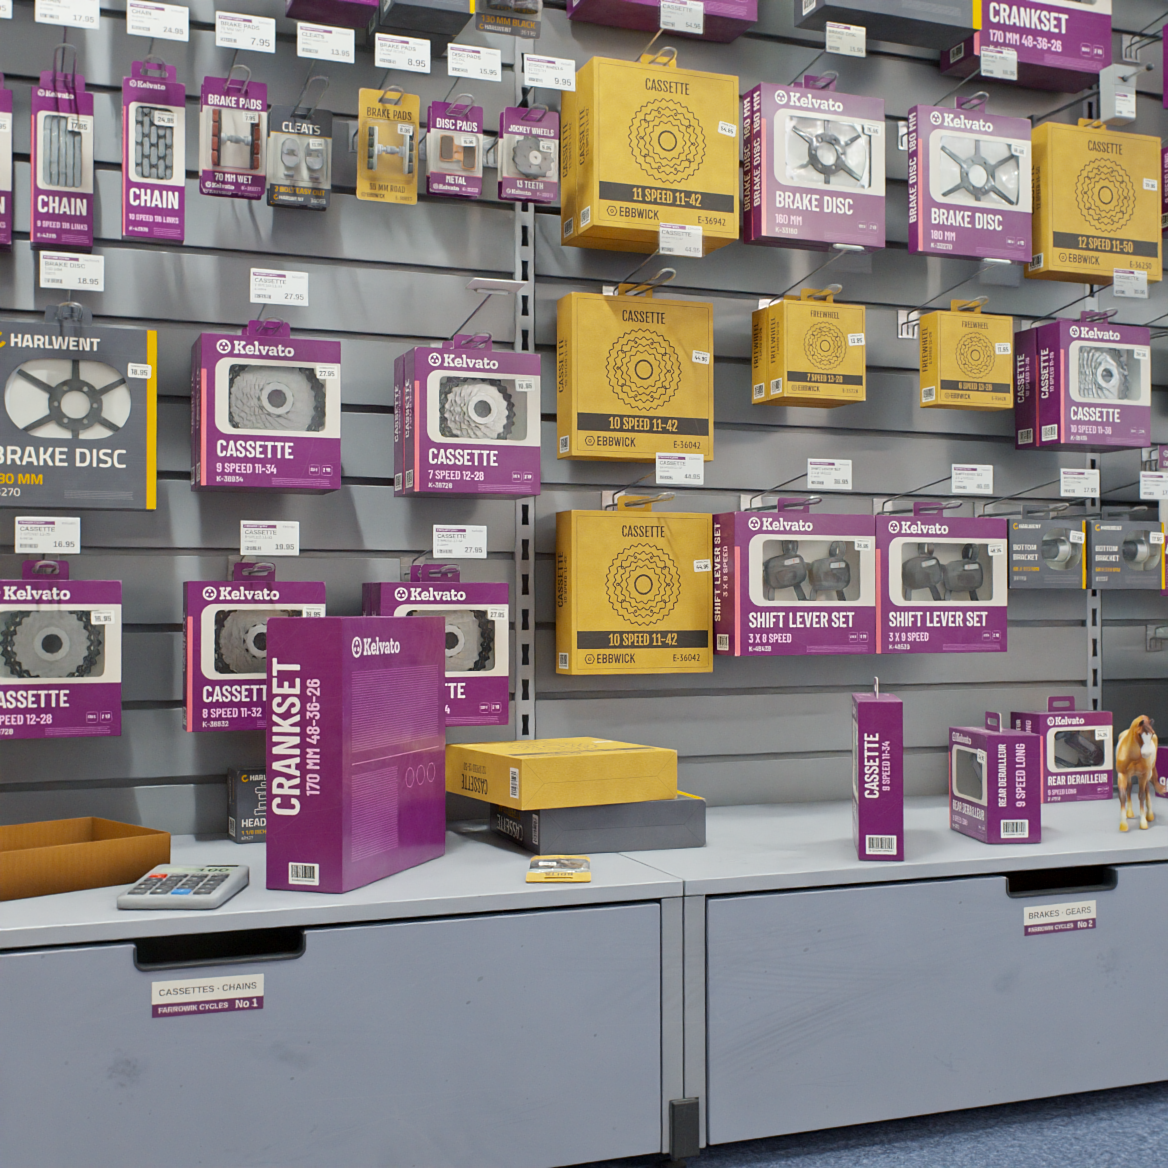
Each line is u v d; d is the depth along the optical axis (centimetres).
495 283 185.5
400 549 206.9
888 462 235.2
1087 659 248.4
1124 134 231.1
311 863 155.1
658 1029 160.8
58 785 191.6
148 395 178.7
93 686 176.8
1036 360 230.6
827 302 214.8
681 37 223.8
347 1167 148.6
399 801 166.9
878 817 174.2
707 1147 170.5
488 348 196.2
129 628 195.0
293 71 202.9
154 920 142.5
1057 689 246.0
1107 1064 181.9
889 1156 167.6
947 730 238.2
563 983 157.0
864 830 174.3
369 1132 149.4
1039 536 225.6
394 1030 150.5
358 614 204.7
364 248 205.9
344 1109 148.6
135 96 178.3
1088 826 201.9
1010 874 232.3
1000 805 186.4
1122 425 229.0
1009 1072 176.8
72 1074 139.5
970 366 219.8
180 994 143.1
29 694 174.3
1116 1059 182.4
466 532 185.8
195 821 196.4
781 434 228.5
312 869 155.1
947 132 219.2
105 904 149.2
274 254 202.5
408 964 151.2
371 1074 149.6
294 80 202.9
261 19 177.9
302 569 202.0
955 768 197.4
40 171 181.3
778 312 211.2
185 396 197.2
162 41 196.8
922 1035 172.6
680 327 210.7
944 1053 173.6
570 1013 157.3
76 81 184.0
